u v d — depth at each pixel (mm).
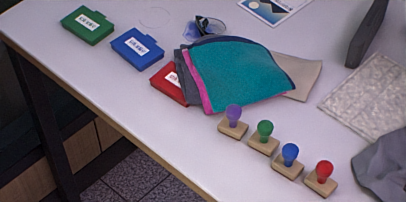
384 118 1084
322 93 1126
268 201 1005
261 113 1105
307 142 1067
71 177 1703
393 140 1033
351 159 1038
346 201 1000
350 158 1046
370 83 1129
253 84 1108
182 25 1234
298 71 1146
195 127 1092
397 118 1084
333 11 1242
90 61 1188
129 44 1187
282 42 1199
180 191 1926
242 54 1144
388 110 1094
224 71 1123
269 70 1117
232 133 1064
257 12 1245
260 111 1107
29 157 1649
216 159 1053
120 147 1944
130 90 1144
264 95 1104
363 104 1103
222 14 1247
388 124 1077
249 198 1009
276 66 1134
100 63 1184
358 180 1007
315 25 1222
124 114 1113
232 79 1117
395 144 1033
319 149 1058
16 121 1705
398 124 1076
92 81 1159
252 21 1233
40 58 1196
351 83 1131
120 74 1167
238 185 1023
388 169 995
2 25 1250
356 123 1080
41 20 1254
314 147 1060
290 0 1261
